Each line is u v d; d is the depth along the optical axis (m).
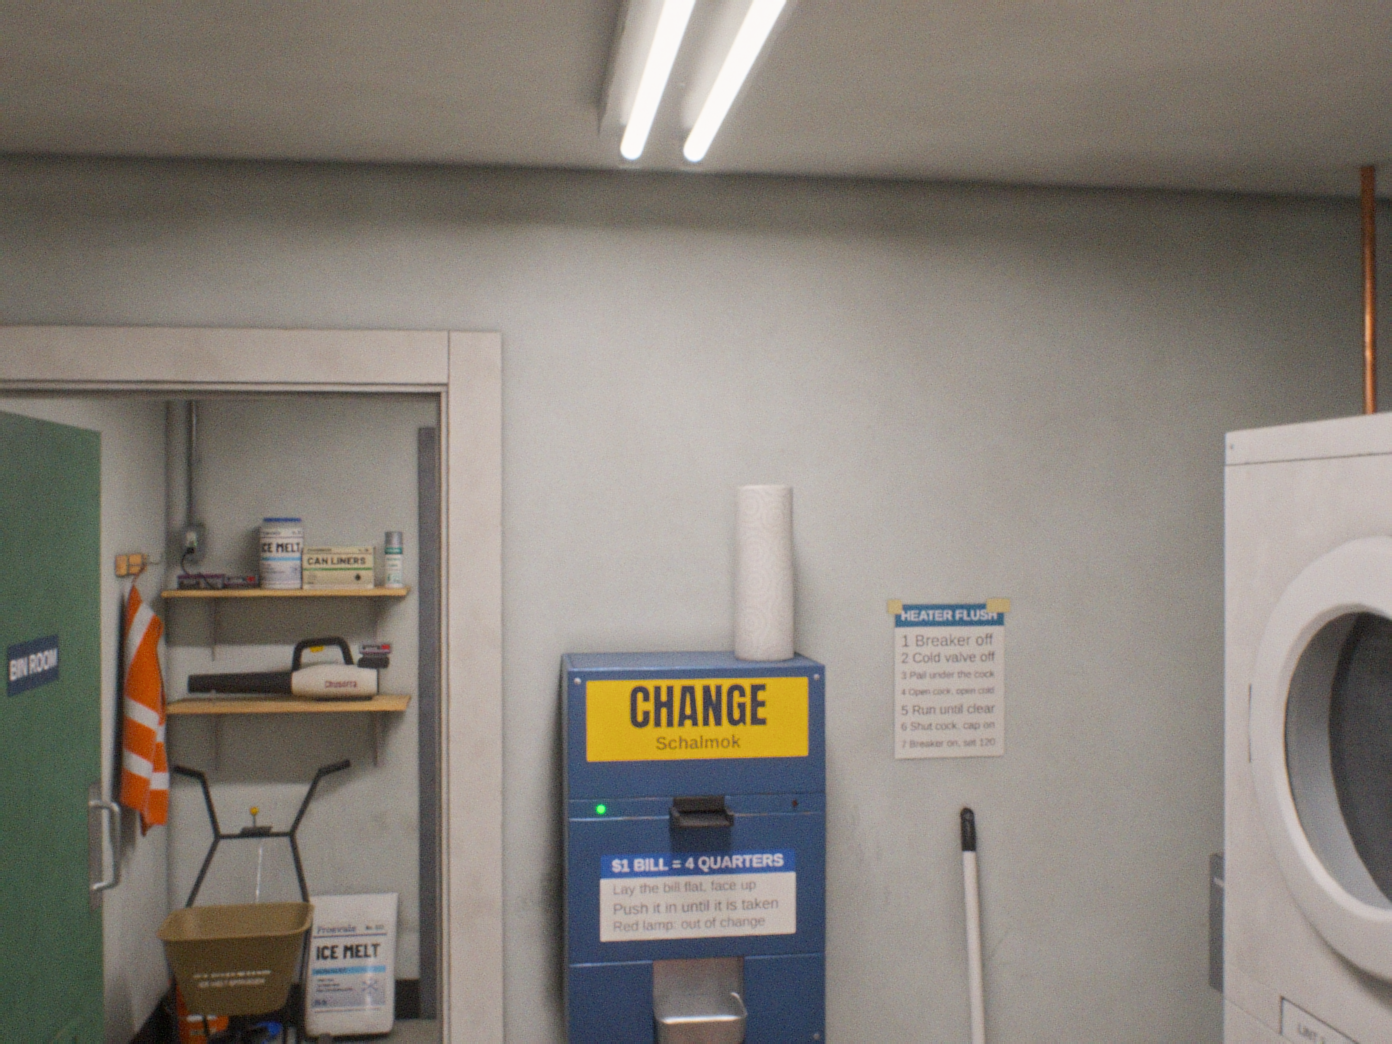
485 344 2.228
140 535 4.440
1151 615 2.396
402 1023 4.841
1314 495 1.554
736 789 2.050
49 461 2.803
